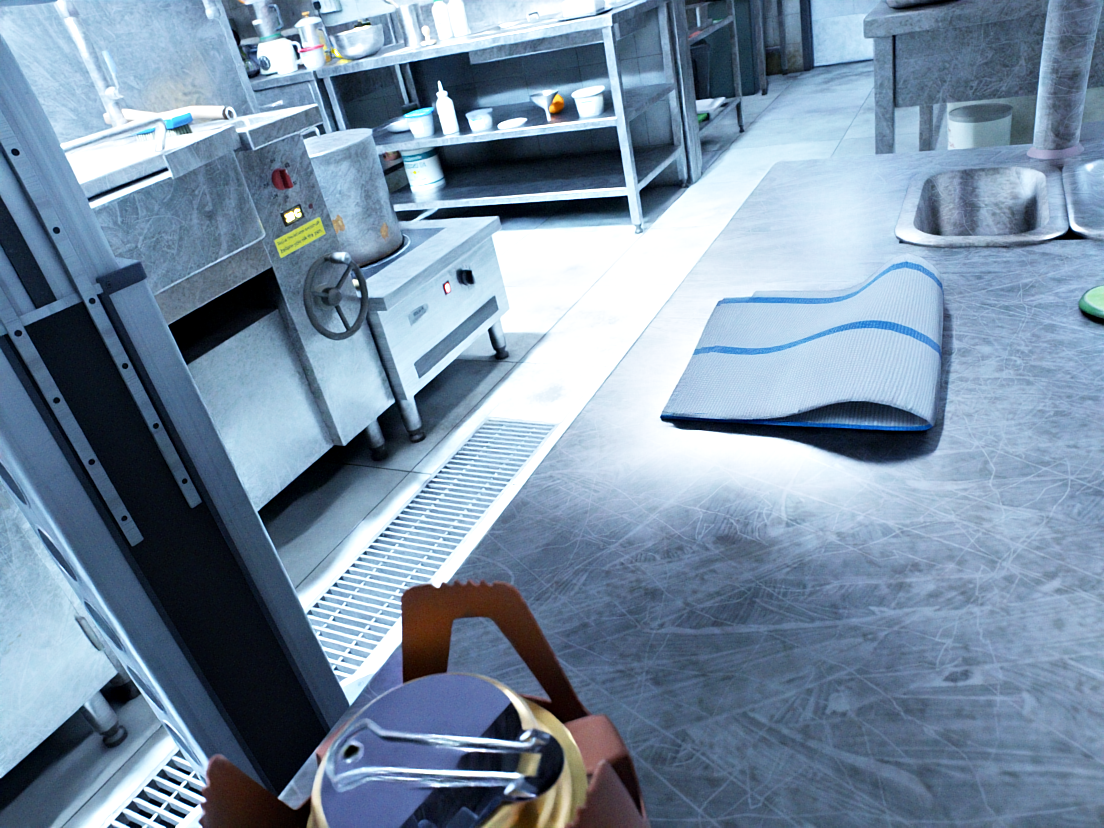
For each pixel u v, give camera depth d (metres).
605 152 3.898
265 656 0.827
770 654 0.268
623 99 3.097
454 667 0.291
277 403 1.783
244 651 0.806
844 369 0.378
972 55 1.538
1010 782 0.214
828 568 0.296
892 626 0.267
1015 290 0.455
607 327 2.594
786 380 0.395
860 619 0.273
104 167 1.394
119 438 0.675
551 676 0.234
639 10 3.140
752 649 0.271
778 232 0.612
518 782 0.176
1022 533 0.292
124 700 1.532
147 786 1.347
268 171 1.680
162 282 1.432
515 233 3.723
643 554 0.323
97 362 0.651
